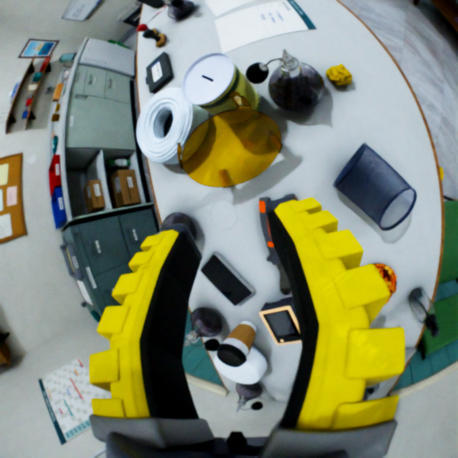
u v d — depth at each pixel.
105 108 1.246
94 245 1.141
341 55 0.184
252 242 0.344
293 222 0.056
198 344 0.871
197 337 0.365
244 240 0.351
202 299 0.444
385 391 0.249
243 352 0.303
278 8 0.183
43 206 1.050
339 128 0.231
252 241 0.344
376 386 0.215
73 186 1.336
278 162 0.289
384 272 0.235
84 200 1.445
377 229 0.238
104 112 1.242
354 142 0.226
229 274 0.368
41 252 0.992
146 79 0.354
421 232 0.199
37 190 0.985
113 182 1.546
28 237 0.880
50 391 0.264
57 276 1.102
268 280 0.347
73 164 1.245
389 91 0.168
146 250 0.070
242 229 0.348
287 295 0.336
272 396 0.437
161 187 0.419
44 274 0.981
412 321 0.218
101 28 0.935
